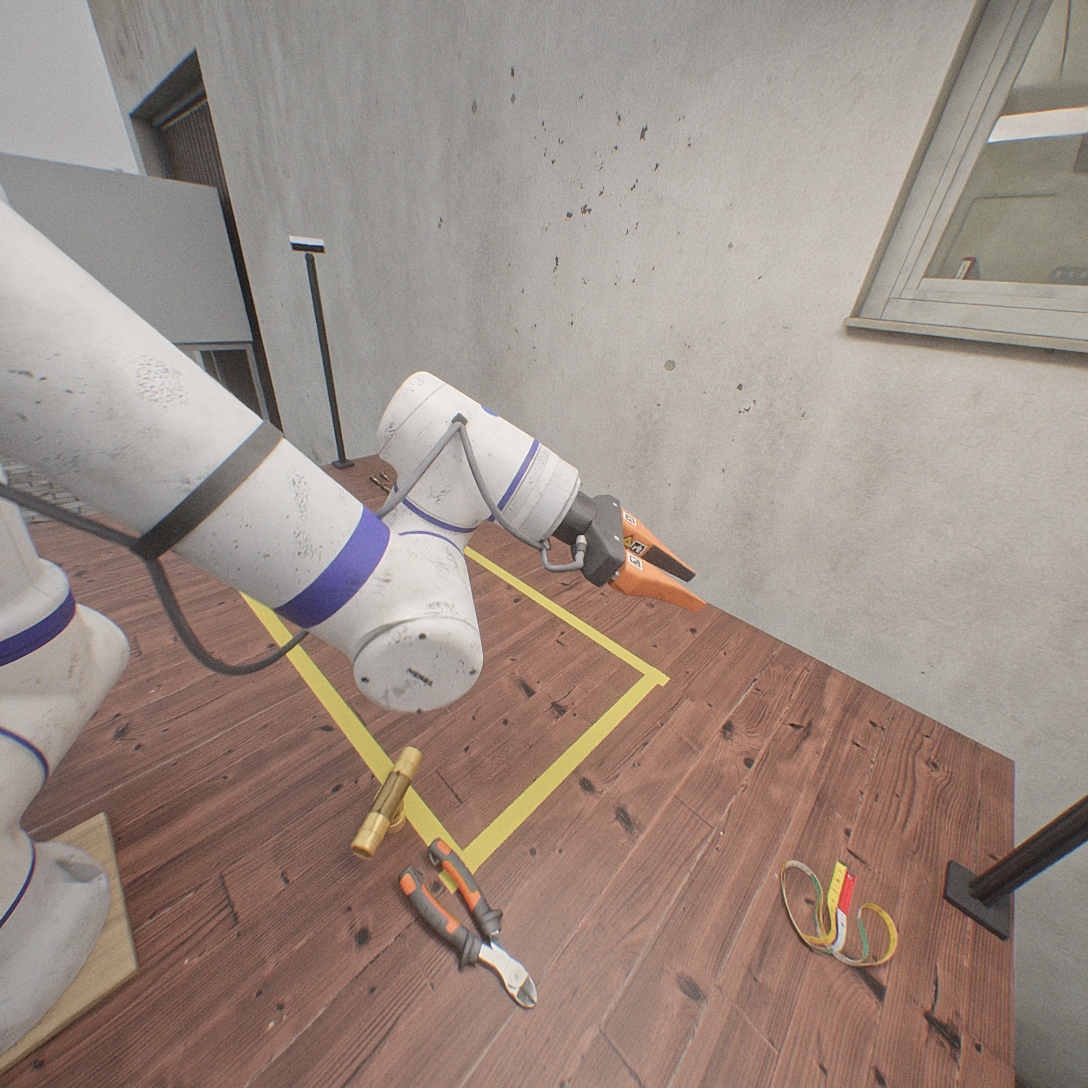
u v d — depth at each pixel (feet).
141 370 0.731
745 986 1.574
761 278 2.806
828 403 2.765
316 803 1.996
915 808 2.184
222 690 2.471
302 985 1.493
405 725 2.368
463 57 3.854
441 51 4.000
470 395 5.301
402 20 4.205
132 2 9.096
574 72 3.222
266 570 0.887
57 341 0.659
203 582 3.259
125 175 8.959
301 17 5.287
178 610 0.936
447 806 2.027
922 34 2.047
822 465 2.898
